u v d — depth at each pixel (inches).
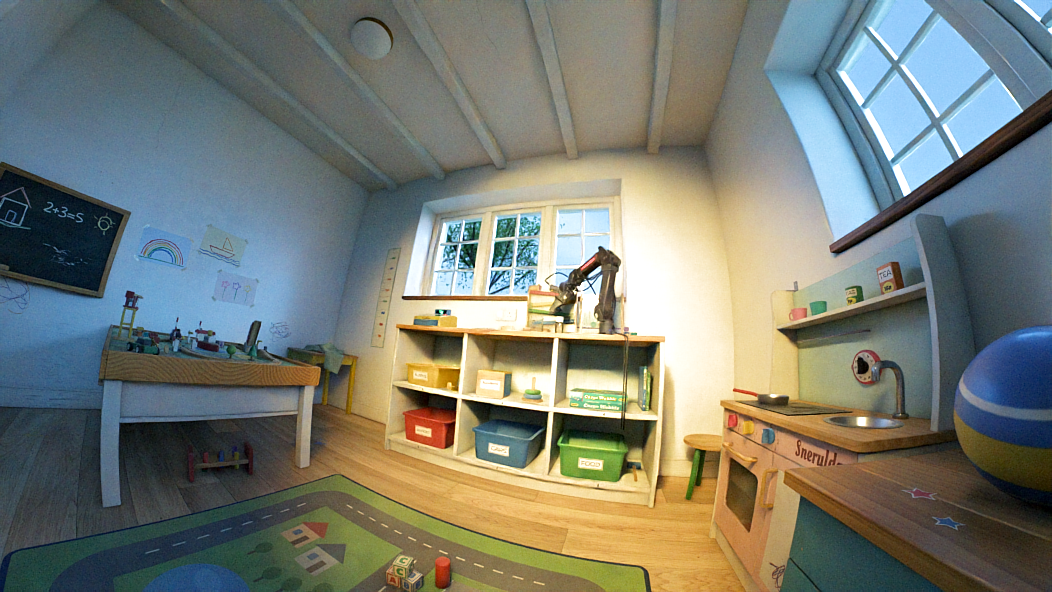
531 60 47.35
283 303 69.38
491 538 28.66
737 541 20.56
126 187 26.98
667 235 62.13
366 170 82.12
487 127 67.21
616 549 27.11
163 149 32.64
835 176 24.05
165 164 33.90
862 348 17.99
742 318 48.81
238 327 55.79
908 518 3.73
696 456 40.56
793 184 29.60
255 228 59.20
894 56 13.30
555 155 77.06
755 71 32.13
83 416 18.04
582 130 66.58
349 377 77.71
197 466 22.12
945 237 9.04
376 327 82.24
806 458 14.31
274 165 61.71
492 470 47.33
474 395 51.99
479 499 38.98
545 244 80.31
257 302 61.26
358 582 17.33
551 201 83.13
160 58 25.14
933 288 9.14
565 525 32.99
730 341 52.75
